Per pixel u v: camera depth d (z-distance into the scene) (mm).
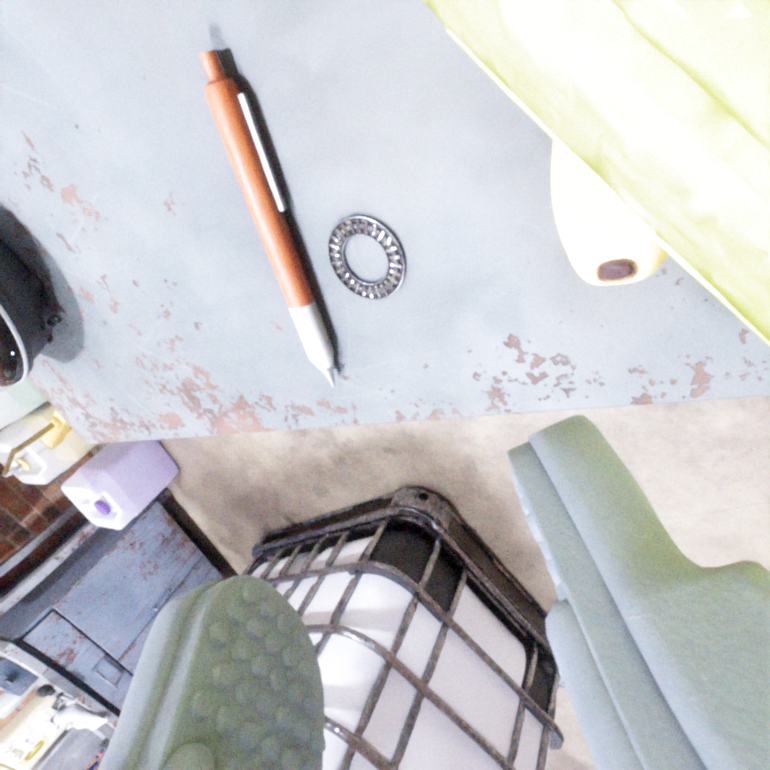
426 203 174
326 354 228
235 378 283
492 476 1515
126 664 2286
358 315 218
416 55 148
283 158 187
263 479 2112
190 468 2333
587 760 2463
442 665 1456
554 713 1725
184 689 52
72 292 300
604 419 1226
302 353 248
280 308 235
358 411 257
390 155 169
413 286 197
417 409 238
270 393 278
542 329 185
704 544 1331
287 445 1881
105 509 2067
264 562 2230
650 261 102
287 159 186
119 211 241
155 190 223
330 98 166
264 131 183
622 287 164
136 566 2368
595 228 101
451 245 180
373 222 187
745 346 158
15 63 214
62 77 207
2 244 290
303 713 68
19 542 2432
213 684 56
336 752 1159
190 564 2606
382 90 158
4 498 2399
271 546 2192
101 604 2219
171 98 191
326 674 1277
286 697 67
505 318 189
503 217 166
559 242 164
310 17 153
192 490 2471
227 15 164
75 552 2384
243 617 65
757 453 1110
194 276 246
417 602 1458
